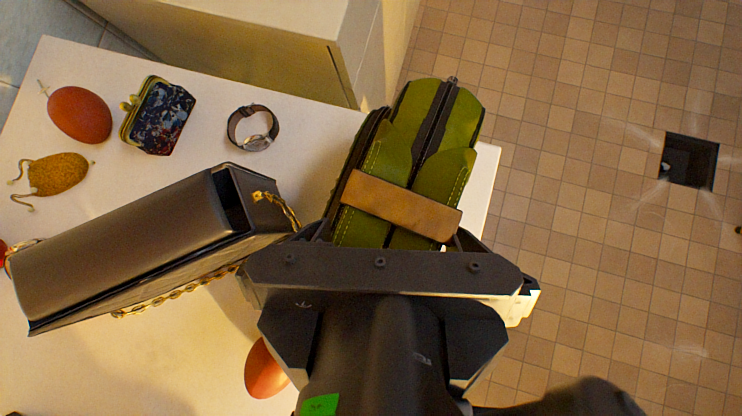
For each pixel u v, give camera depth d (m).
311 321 0.144
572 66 1.297
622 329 1.167
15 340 0.409
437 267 0.128
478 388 1.167
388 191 0.187
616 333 1.166
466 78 1.314
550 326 1.180
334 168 0.415
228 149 0.426
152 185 0.425
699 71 1.269
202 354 0.395
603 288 1.187
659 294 1.175
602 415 0.058
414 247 0.190
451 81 0.276
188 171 0.425
